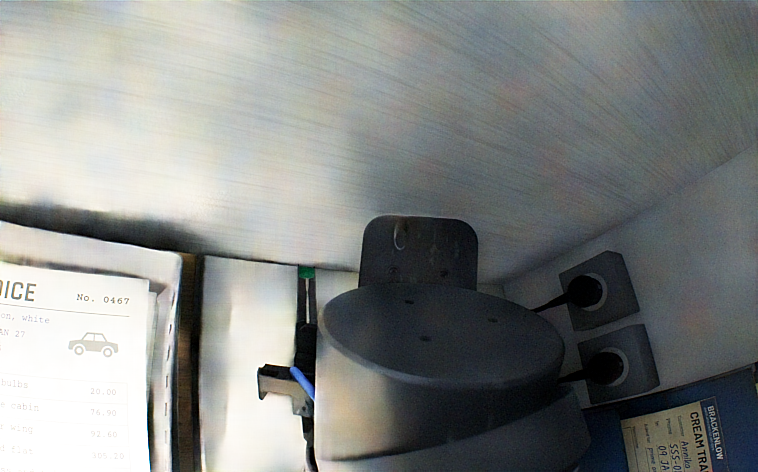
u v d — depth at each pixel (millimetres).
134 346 289
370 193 331
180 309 343
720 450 269
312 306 411
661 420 332
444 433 65
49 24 135
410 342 79
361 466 69
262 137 249
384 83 222
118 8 143
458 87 231
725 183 347
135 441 253
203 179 279
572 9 179
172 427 288
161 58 176
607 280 432
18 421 203
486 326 91
